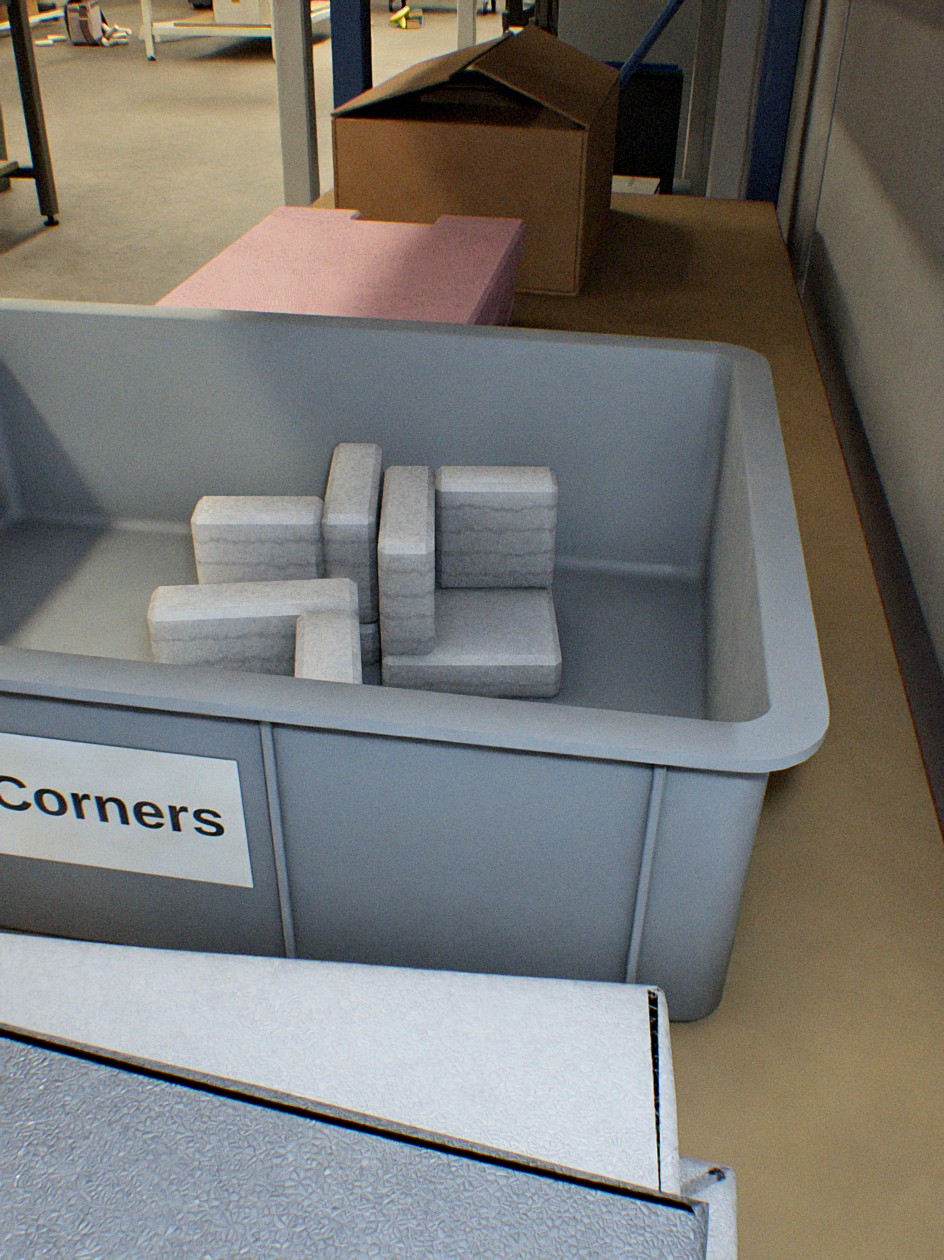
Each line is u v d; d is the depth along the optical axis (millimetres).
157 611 408
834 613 560
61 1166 200
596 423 542
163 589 419
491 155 911
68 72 5784
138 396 571
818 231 1074
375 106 972
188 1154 203
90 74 5720
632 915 332
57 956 265
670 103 1990
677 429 538
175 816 338
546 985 260
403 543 450
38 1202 194
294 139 1473
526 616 505
